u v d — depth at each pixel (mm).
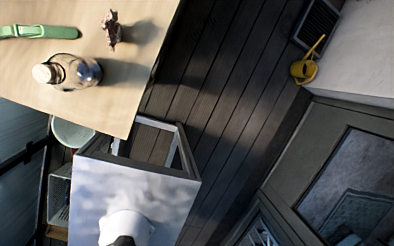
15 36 183
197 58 1032
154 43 216
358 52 878
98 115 236
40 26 169
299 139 1274
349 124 957
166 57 1000
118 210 514
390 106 757
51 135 1011
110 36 172
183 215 566
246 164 1378
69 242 529
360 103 931
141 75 228
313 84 1118
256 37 1044
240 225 1522
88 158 439
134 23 204
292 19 1038
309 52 1060
